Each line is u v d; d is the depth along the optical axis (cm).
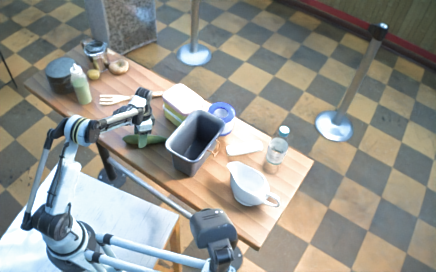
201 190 116.3
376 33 191.0
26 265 93.7
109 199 109.8
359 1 321.1
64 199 79.7
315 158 242.2
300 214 213.8
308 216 213.1
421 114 276.9
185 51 304.8
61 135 81.4
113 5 261.4
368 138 256.5
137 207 108.6
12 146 234.7
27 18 337.3
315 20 357.5
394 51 329.7
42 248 97.5
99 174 224.1
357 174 234.9
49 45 309.1
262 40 327.7
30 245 97.7
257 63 305.1
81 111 135.9
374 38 193.7
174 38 322.3
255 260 193.8
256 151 127.6
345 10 336.8
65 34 320.6
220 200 114.3
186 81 285.5
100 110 136.7
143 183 193.9
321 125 258.4
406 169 239.2
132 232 103.2
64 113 134.9
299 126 260.6
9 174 220.0
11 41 311.8
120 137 128.7
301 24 350.4
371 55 202.2
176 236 116.0
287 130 105.7
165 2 363.2
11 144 235.7
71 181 80.3
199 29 333.6
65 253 87.2
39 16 339.9
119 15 271.6
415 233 206.4
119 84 146.6
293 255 196.4
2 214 201.1
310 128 259.9
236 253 195.2
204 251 196.0
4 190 212.0
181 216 209.5
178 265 144.3
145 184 193.6
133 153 124.4
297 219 211.5
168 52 308.6
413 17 296.6
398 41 187.9
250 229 108.1
